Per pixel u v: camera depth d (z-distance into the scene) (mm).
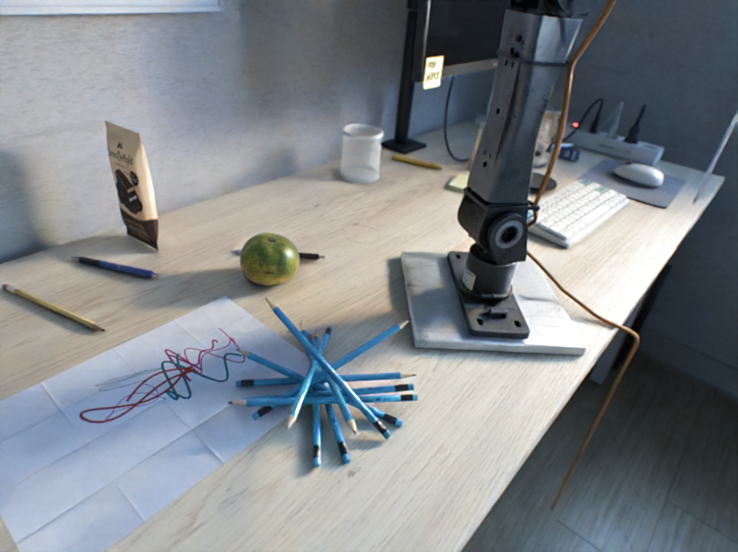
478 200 569
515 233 576
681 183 1133
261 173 985
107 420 463
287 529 389
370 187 981
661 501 1255
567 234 828
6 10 558
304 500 411
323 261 732
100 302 609
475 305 626
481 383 543
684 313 1622
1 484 402
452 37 845
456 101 1433
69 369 512
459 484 435
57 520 381
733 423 1500
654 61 1420
